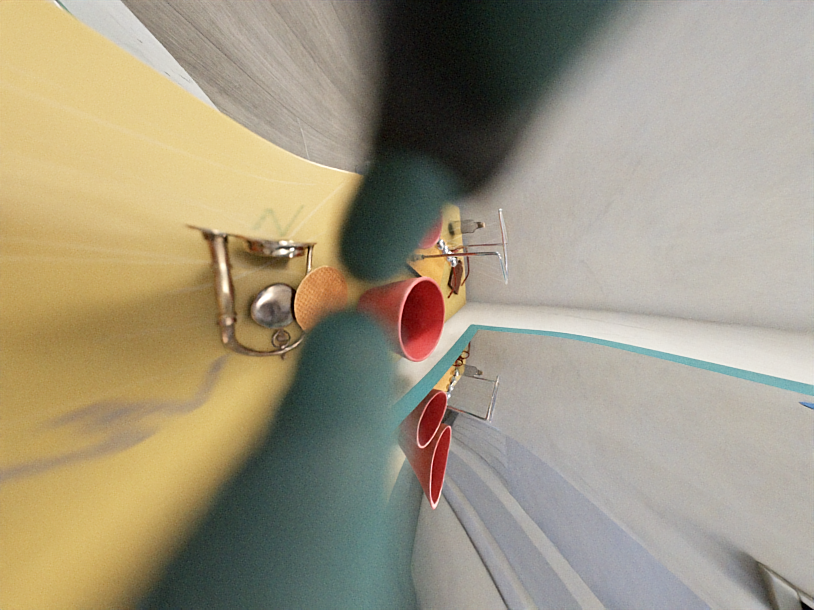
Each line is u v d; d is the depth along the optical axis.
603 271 0.397
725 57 0.332
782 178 0.325
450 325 0.478
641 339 0.300
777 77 0.322
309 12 0.685
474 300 0.645
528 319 0.425
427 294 0.265
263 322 0.135
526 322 0.411
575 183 0.394
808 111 0.318
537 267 0.487
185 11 0.489
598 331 0.322
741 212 0.335
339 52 0.759
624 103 0.361
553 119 0.401
